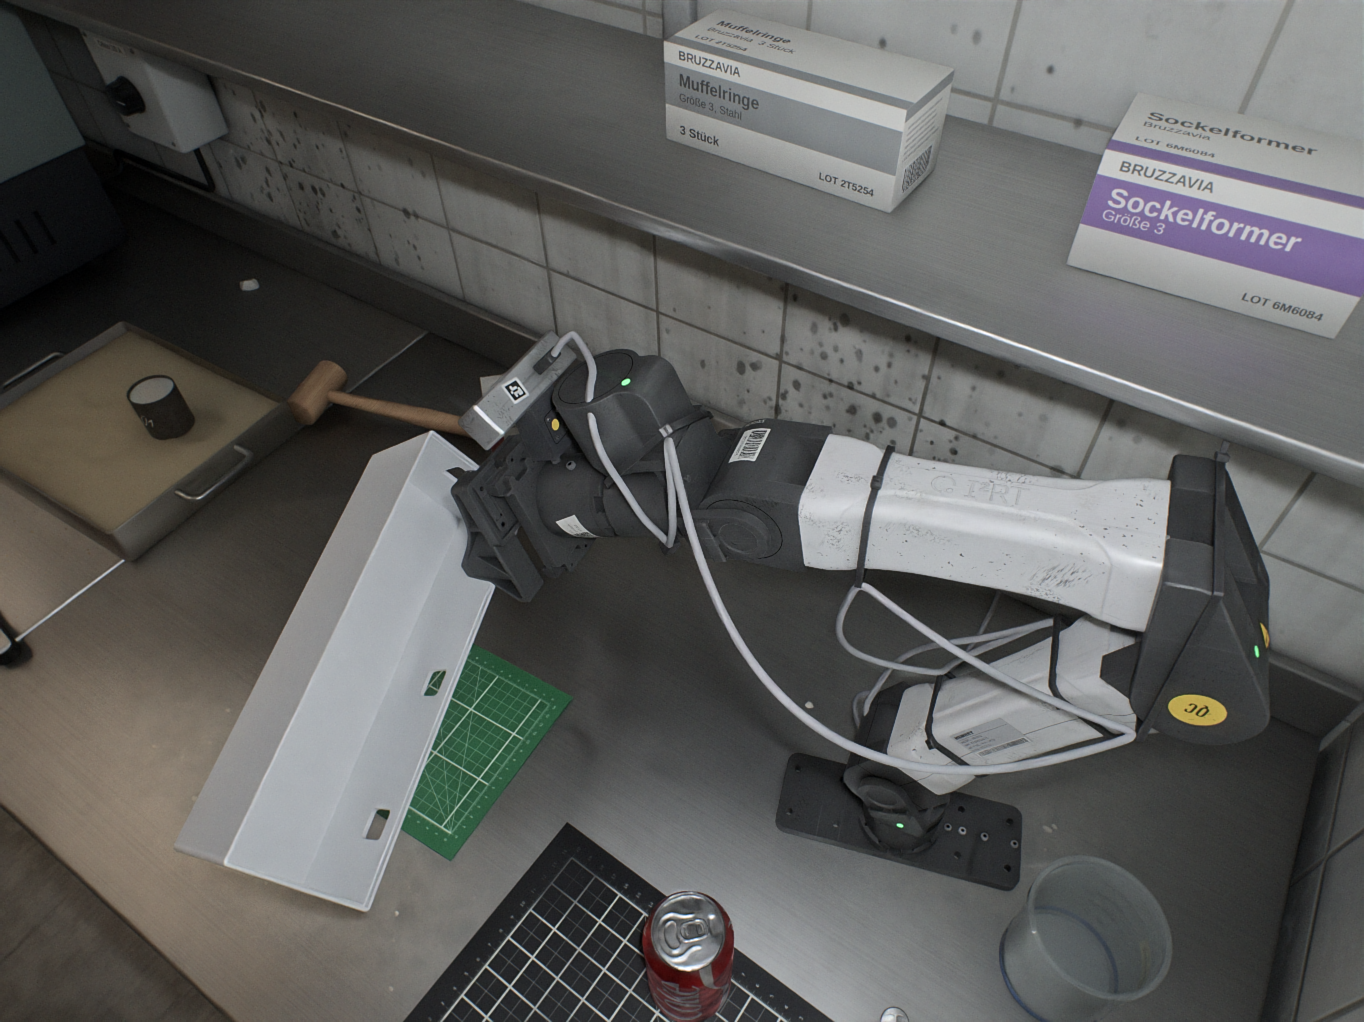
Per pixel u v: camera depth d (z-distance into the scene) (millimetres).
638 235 921
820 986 698
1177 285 504
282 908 740
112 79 1146
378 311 1263
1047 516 462
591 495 583
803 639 904
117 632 917
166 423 1033
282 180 1222
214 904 742
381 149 1062
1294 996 678
